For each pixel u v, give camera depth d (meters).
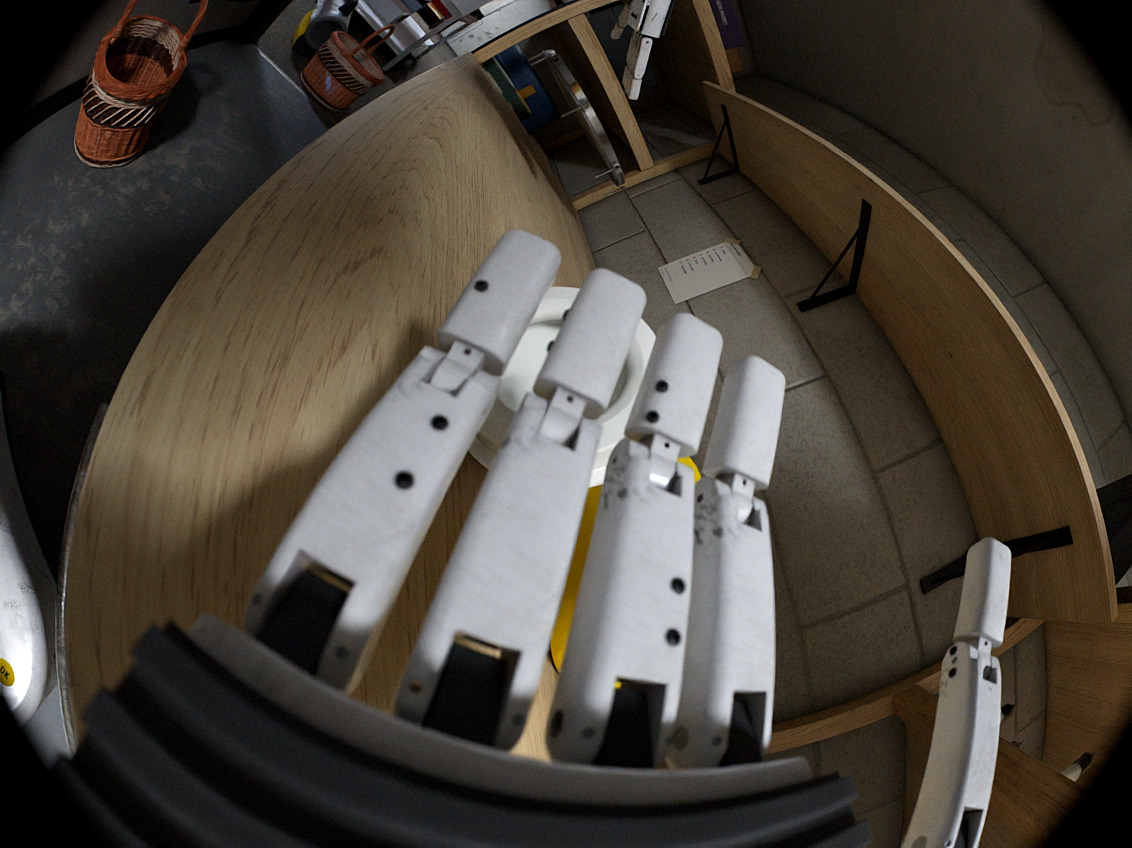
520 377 0.207
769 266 0.693
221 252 0.068
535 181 0.597
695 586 0.056
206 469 0.057
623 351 0.065
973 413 0.307
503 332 0.060
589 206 1.083
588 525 0.189
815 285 0.624
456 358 0.059
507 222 0.347
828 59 0.628
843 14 0.396
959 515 0.348
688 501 0.058
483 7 1.901
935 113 0.390
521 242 0.065
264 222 0.085
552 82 1.177
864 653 0.355
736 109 0.624
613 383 0.064
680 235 0.847
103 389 0.285
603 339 0.064
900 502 0.416
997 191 0.340
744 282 0.708
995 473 0.268
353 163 0.137
